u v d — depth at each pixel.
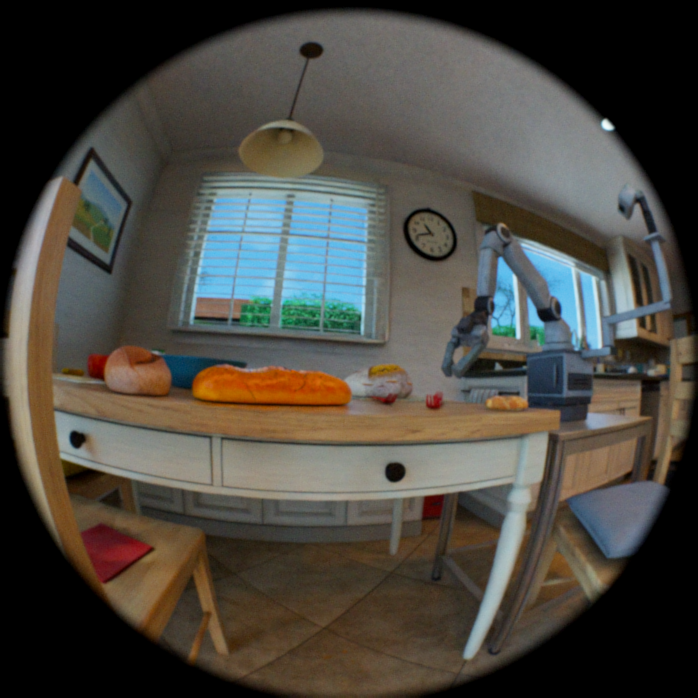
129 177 1.309
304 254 1.809
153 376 0.444
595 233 2.332
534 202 2.171
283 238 1.815
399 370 0.963
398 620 0.742
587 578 0.350
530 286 0.817
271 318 1.867
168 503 1.214
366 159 1.972
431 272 2.039
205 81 1.088
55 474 0.153
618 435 0.576
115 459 0.405
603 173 1.439
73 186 0.147
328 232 1.847
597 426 0.587
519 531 0.520
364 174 1.869
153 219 1.704
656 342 2.229
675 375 0.520
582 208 2.006
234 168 1.707
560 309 0.823
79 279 1.081
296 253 1.791
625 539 0.309
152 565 0.363
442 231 2.068
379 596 0.897
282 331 1.872
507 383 1.562
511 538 0.523
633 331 2.155
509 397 0.562
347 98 1.368
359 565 1.136
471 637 0.513
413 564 1.135
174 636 0.494
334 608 0.815
